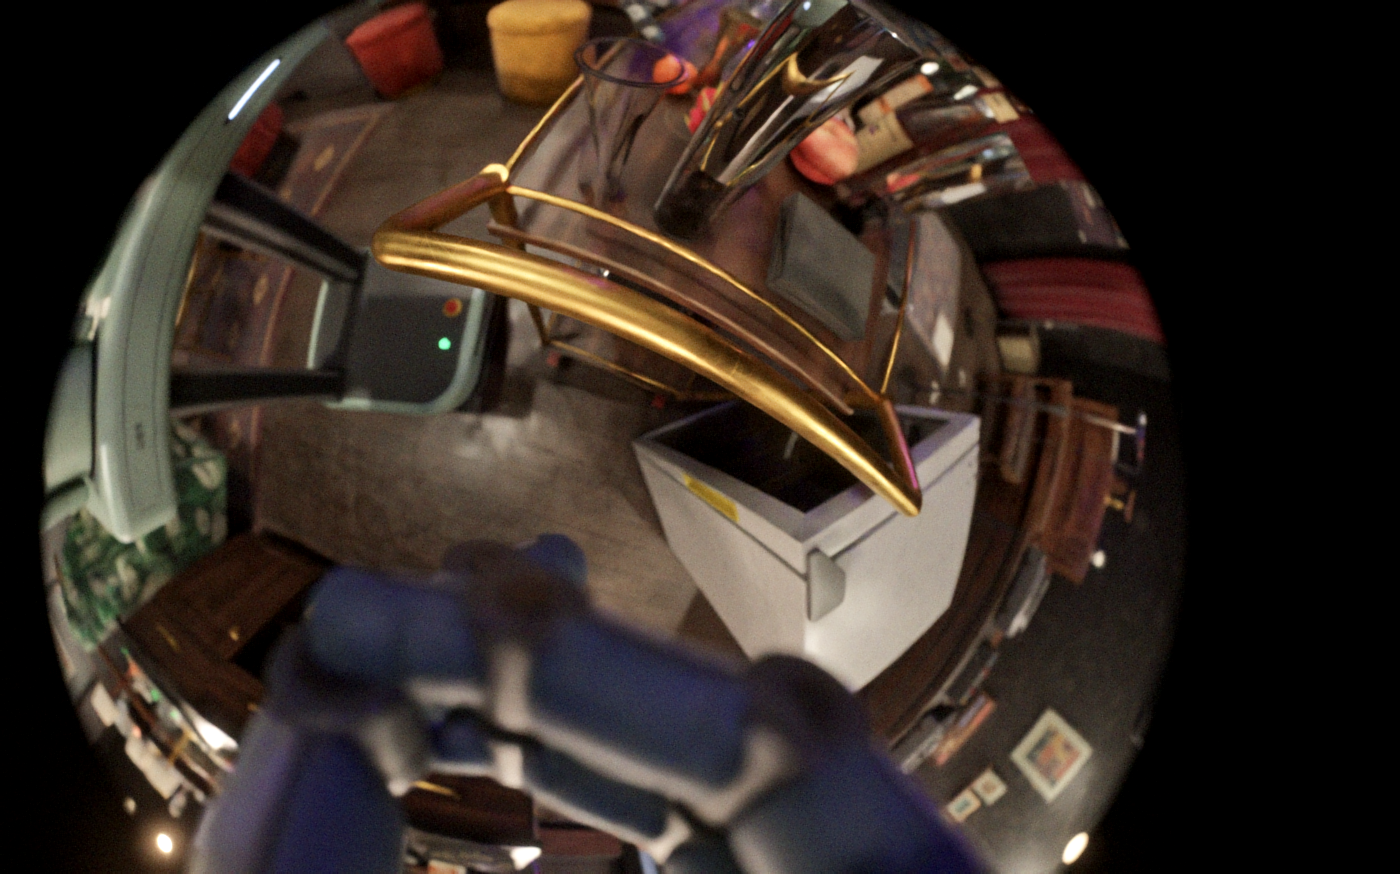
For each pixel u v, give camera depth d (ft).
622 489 3.683
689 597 4.391
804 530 0.931
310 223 0.862
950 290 3.254
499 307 2.527
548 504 3.599
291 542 3.082
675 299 0.792
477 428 3.174
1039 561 1.399
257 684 1.292
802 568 0.930
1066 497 2.425
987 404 4.507
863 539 0.956
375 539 3.349
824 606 0.973
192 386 0.540
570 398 3.242
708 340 0.385
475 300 2.025
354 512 3.180
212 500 1.772
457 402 2.460
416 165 1.790
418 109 1.312
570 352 2.528
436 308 1.977
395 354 2.033
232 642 1.358
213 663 1.047
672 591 4.300
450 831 1.286
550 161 0.538
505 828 1.519
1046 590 2.982
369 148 1.423
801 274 0.686
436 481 3.278
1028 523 3.337
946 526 1.086
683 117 0.497
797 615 1.070
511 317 2.830
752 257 0.729
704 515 1.873
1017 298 2.479
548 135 0.492
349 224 1.893
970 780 2.854
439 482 3.288
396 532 3.377
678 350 0.396
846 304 0.735
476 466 3.310
